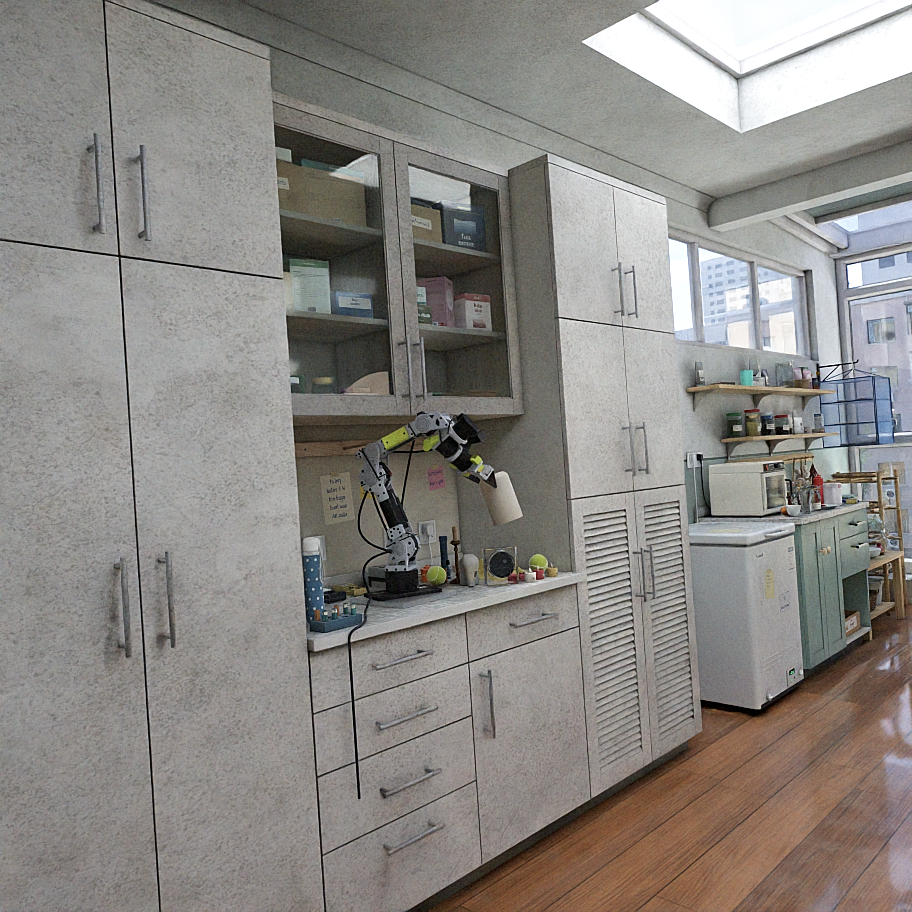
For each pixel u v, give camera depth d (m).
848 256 6.192
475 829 2.260
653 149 3.855
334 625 1.965
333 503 2.635
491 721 2.279
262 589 1.811
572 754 2.601
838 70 3.405
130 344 1.623
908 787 2.773
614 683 2.800
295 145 2.369
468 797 2.247
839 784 2.833
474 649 2.298
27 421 1.476
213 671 1.714
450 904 2.229
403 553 2.325
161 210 1.687
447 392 3.039
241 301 1.813
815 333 5.914
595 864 2.393
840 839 2.445
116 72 1.634
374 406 2.311
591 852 2.467
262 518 1.821
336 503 2.644
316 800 1.884
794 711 3.625
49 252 1.521
